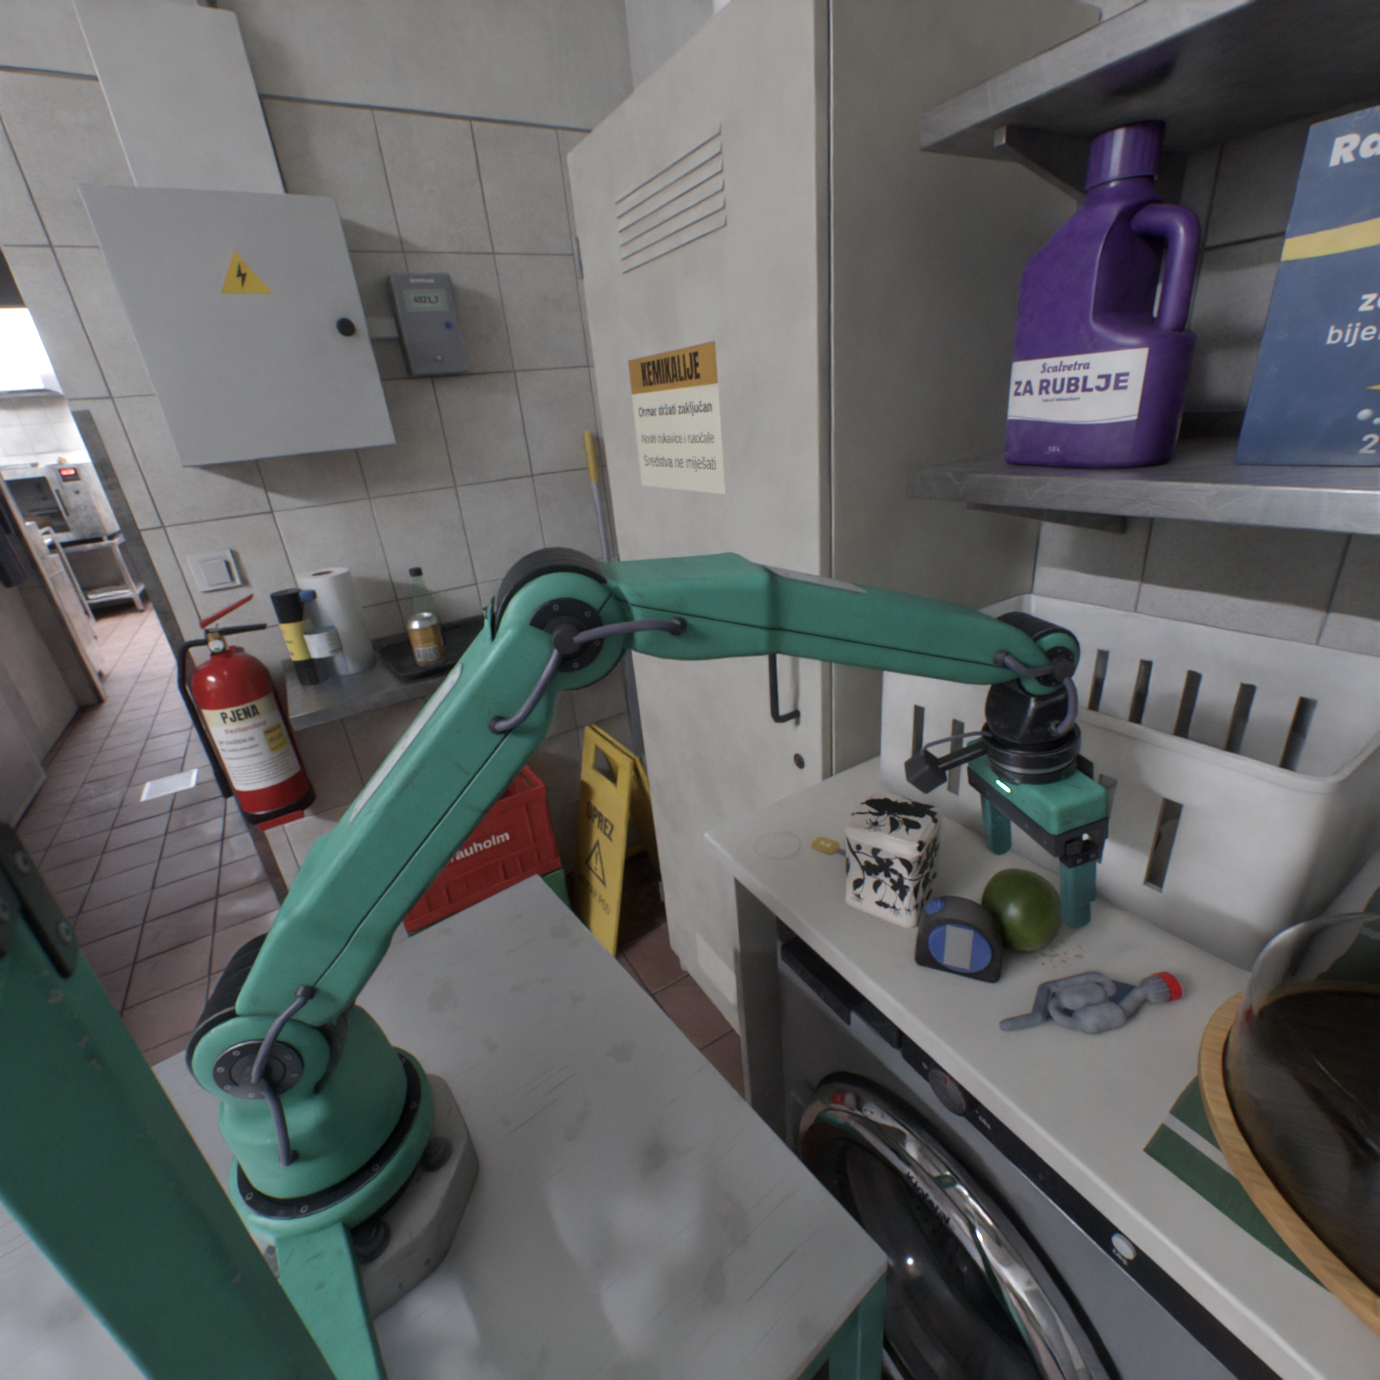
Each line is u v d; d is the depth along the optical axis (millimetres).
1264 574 812
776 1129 1110
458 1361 445
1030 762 495
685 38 1404
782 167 701
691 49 767
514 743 378
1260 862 547
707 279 857
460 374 1595
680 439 1017
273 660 1568
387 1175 467
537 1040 668
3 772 2821
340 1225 447
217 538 1443
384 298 1470
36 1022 169
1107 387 623
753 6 675
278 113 1294
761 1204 514
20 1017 167
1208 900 590
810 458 787
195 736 3533
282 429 1353
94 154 1186
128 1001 1857
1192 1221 419
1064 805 482
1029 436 704
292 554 1524
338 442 1409
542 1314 464
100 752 3453
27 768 3031
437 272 1507
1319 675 726
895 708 843
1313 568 772
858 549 850
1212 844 574
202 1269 214
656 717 1399
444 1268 494
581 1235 506
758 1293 464
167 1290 208
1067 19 772
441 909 1633
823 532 814
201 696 1388
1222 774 552
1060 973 599
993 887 624
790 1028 942
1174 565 893
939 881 723
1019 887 607
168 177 1208
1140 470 622
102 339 1261
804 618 401
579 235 1110
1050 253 641
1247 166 725
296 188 1340
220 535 1445
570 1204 527
